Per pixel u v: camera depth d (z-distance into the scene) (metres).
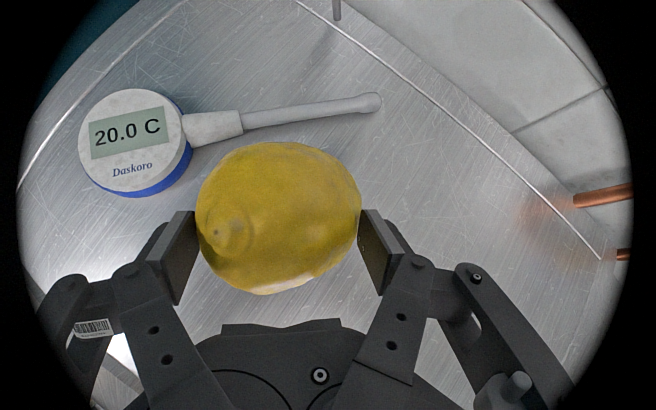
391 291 0.072
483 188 0.211
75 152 0.160
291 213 0.096
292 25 0.202
